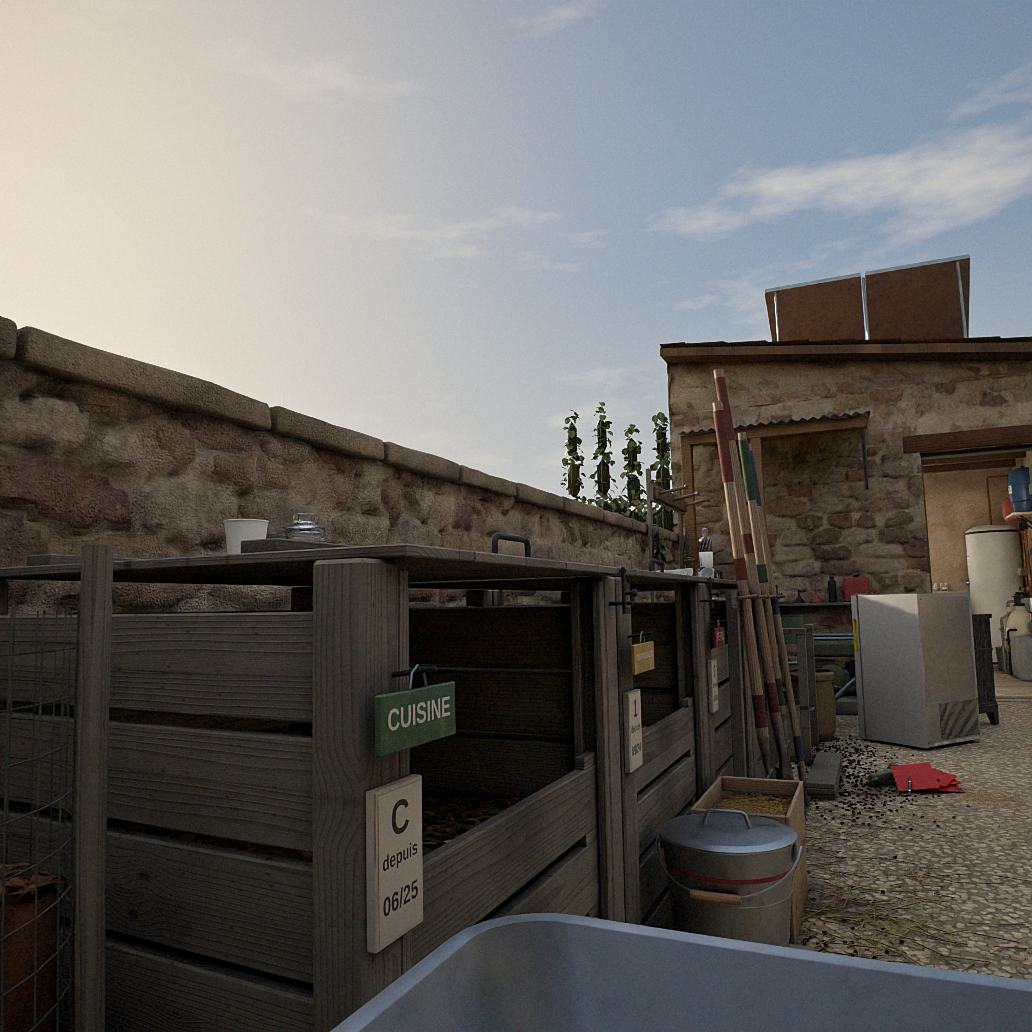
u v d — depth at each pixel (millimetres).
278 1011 824
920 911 2000
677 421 7161
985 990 505
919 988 520
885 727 4319
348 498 2246
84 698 797
